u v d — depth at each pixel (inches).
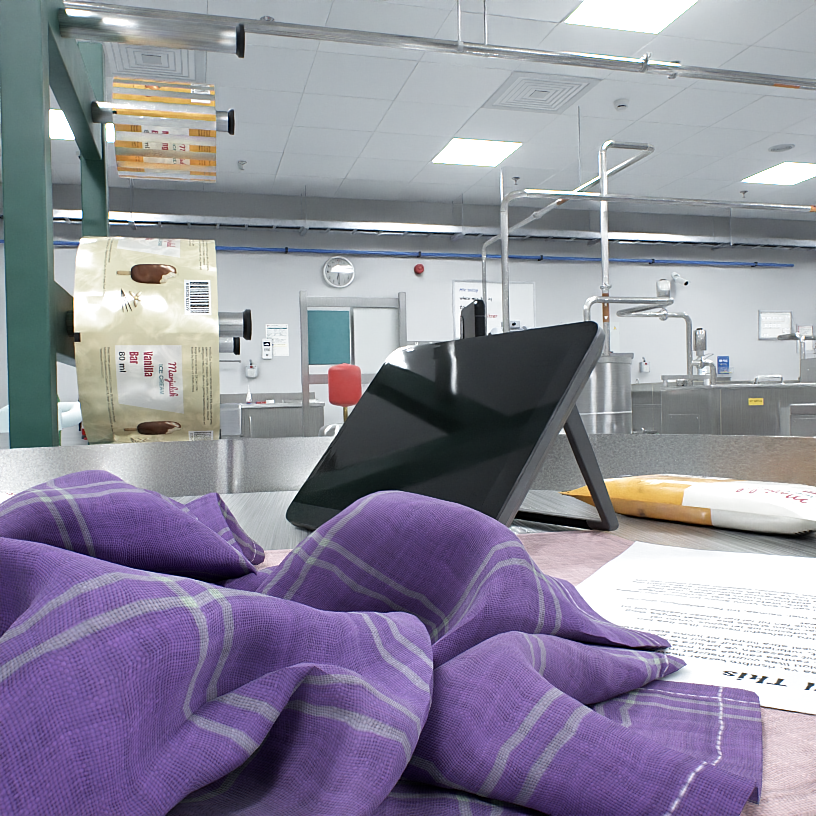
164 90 46.27
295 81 187.64
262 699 4.80
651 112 213.29
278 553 16.45
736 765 6.45
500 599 7.54
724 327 338.88
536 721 5.71
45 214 30.80
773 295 345.51
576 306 320.16
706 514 18.53
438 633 8.54
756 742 6.87
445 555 8.44
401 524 8.59
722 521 18.22
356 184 276.83
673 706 7.71
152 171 47.62
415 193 290.45
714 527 18.70
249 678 5.11
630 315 196.96
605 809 5.28
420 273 302.52
